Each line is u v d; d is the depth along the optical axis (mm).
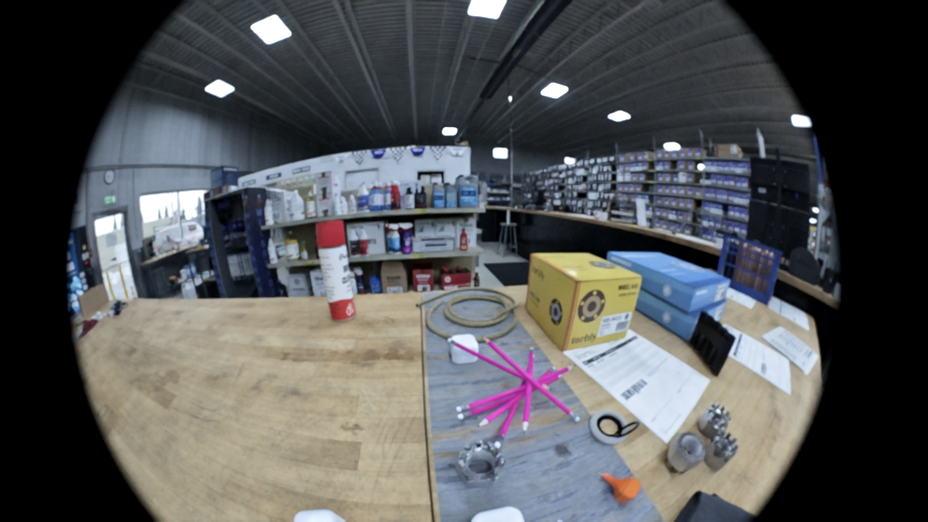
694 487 78
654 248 1479
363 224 2024
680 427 166
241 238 1947
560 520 109
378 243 2100
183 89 1407
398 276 2212
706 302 341
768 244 493
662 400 223
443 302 615
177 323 370
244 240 1963
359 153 4639
